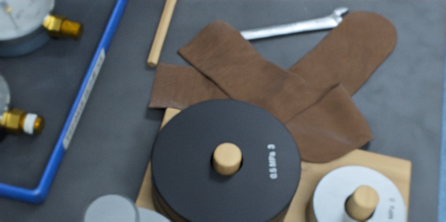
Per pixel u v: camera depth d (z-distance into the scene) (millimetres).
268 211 551
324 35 770
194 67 729
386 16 794
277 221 571
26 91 685
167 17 755
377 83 738
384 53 758
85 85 672
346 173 612
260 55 744
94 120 683
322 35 770
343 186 604
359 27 773
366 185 577
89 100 696
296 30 763
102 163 656
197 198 552
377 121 709
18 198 618
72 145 665
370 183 608
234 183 563
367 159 662
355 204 571
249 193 558
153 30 755
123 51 735
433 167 683
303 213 624
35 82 691
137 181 648
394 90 734
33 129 630
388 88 735
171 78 717
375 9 799
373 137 683
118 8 734
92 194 637
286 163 577
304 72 734
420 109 722
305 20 773
